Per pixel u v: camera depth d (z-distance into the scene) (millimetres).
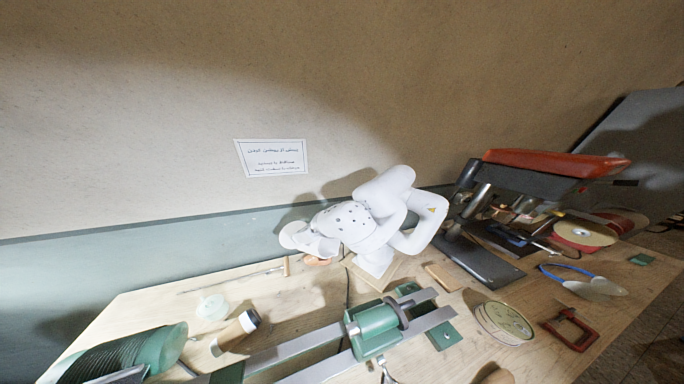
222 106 330
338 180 541
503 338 405
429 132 544
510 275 579
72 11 219
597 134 858
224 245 551
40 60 233
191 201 425
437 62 415
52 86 250
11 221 331
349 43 335
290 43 307
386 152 536
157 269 520
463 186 636
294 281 562
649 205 763
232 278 567
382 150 525
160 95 293
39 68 237
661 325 1022
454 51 412
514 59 482
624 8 499
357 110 422
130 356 283
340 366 325
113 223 396
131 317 447
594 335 423
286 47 308
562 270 633
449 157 654
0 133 261
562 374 361
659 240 1843
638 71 718
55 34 225
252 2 263
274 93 344
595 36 527
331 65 347
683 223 2031
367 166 545
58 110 266
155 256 489
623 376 803
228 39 279
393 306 327
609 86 715
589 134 931
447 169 697
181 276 572
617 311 491
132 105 289
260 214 522
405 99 447
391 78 402
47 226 356
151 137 323
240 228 529
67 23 223
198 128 338
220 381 293
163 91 291
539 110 659
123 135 308
